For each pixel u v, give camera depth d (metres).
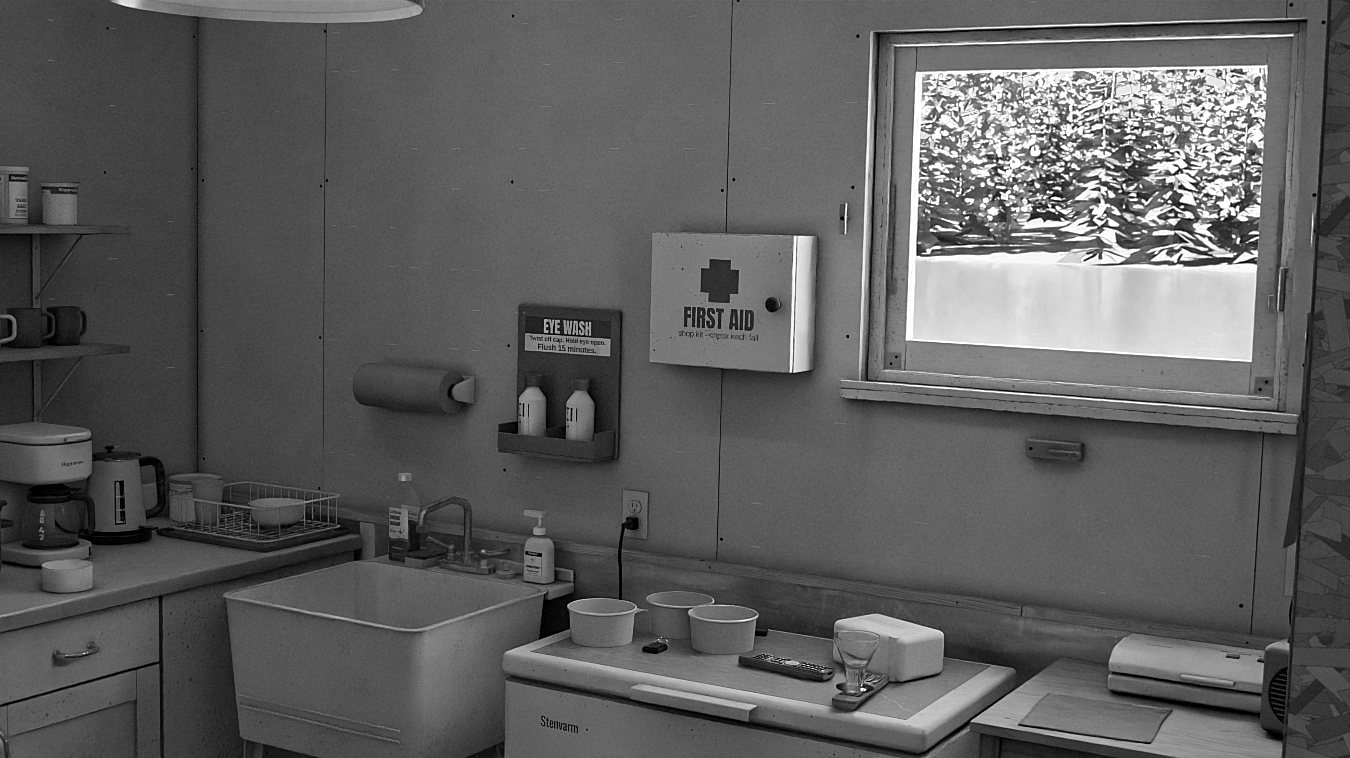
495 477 4.249
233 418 4.696
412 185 4.317
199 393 4.757
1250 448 3.307
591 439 4.028
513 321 4.186
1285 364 3.305
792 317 3.664
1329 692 0.827
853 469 3.746
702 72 3.868
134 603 3.795
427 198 4.295
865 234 3.702
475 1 4.177
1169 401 3.426
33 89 4.199
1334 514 0.820
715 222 3.878
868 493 3.732
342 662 3.694
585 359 4.072
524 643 3.950
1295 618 0.833
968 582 3.627
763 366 3.701
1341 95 0.805
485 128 4.188
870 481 3.727
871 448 3.721
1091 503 3.478
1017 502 3.559
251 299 4.630
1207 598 3.370
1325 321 0.816
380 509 4.448
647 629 3.687
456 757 3.772
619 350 4.024
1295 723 0.836
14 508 3.996
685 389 3.950
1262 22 3.281
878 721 3.053
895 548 3.708
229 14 2.030
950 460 3.629
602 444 3.999
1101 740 2.925
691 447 3.953
